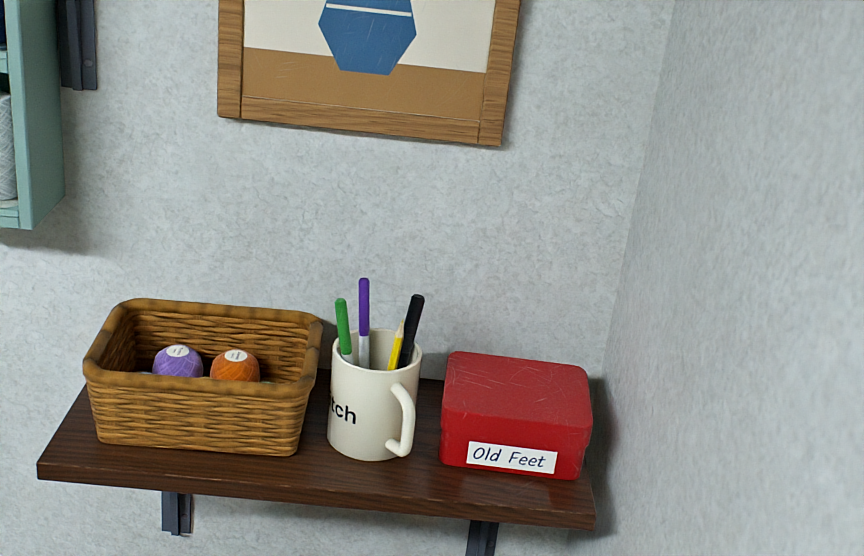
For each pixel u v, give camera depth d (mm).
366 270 1015
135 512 1143
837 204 514
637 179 972
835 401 493
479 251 1005
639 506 846
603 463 1002
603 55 923
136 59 929
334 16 897
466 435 911
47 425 1096
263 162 969
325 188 979
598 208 985
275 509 1140
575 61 926
